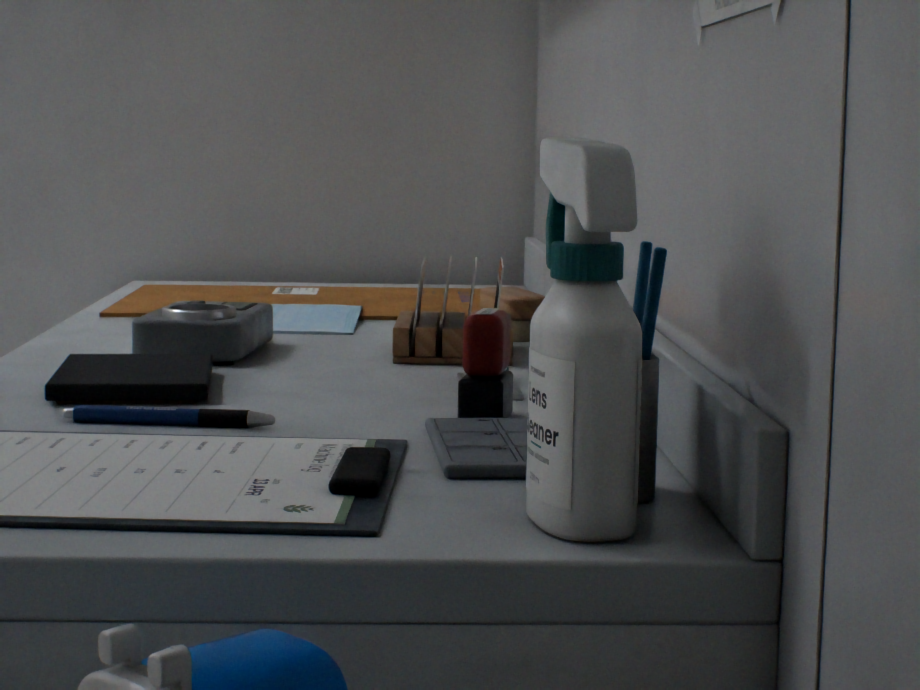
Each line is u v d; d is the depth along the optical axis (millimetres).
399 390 1186
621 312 751
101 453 921
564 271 758
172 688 522
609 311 748
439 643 727
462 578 721
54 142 2017
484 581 722
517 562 722
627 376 745
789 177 724
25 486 833
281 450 939
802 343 698
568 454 748
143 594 716
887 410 576
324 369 1283
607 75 1351
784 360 730
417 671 728
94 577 714
